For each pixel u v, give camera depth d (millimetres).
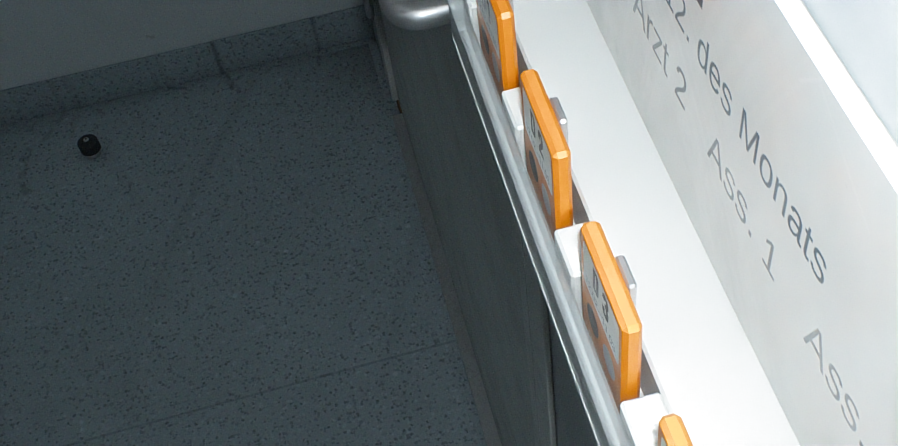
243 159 2126
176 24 2161
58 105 2236
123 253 2023
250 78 2251
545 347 845
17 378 1891
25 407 1856
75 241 2050
